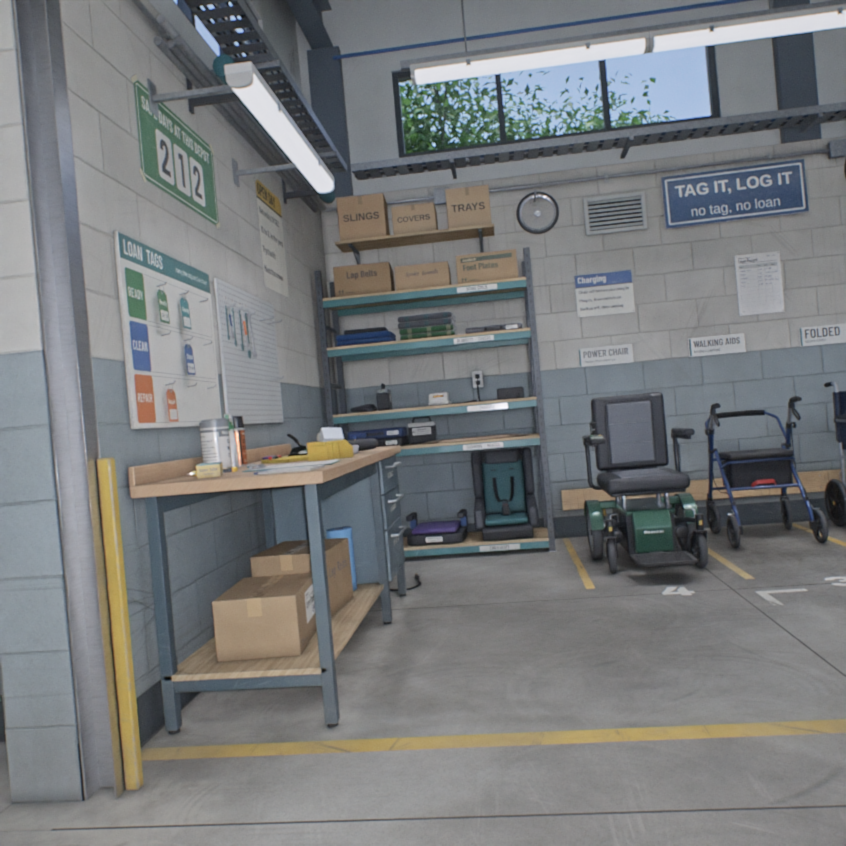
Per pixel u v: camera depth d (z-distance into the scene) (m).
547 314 5.121
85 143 2.202
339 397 5.227
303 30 5.015
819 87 4.991
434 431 5.020
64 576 1.915
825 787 1.665
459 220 4.925
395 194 5.222
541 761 1.905
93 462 1.931
